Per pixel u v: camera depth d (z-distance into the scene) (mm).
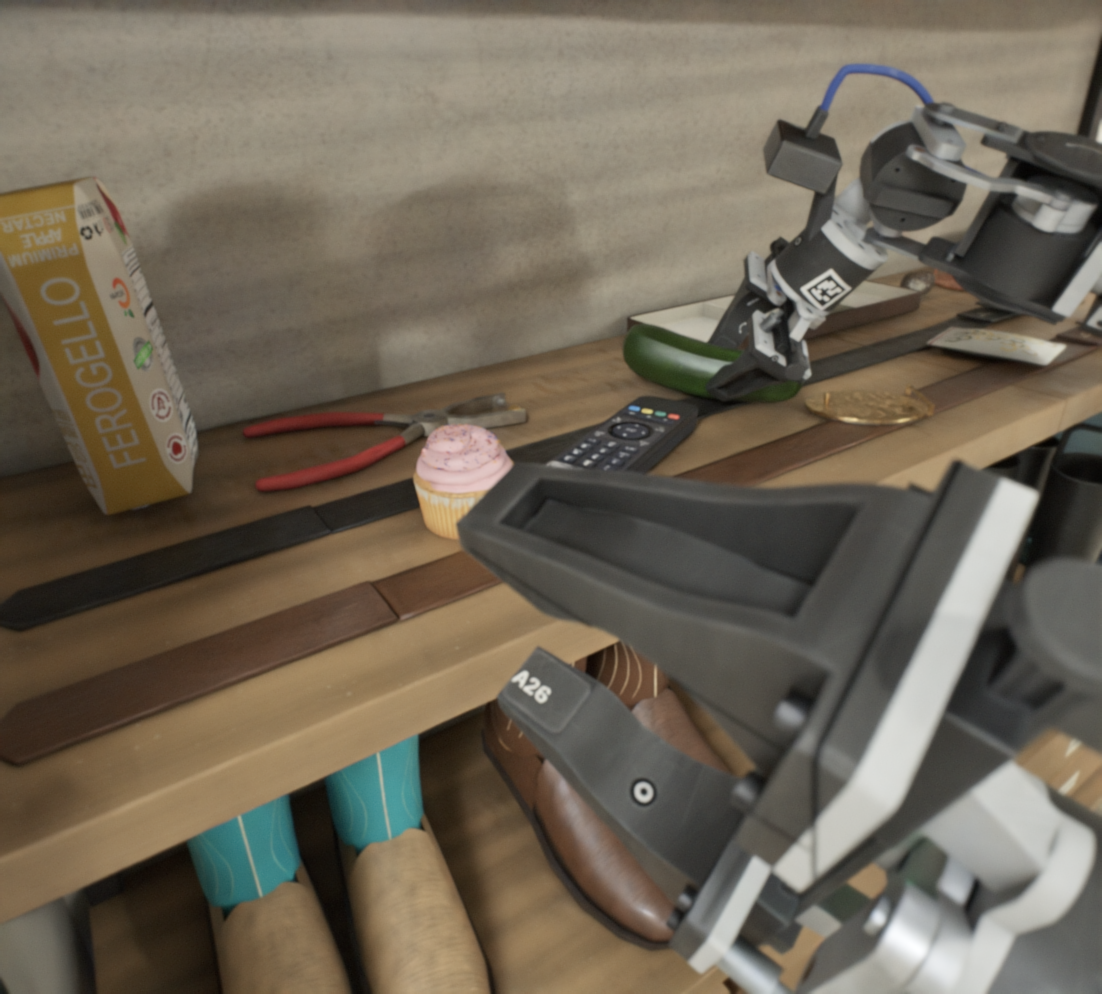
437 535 439
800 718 78
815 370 668
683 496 114
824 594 84
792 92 812
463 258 674
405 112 602
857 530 89
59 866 266
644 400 564
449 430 442
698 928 157
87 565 424
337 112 574
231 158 547
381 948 583
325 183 588
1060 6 1018
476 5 601
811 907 157
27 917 565
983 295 457
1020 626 69
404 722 331
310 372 636
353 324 641
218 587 399
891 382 638
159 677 330
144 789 279
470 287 688
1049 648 67
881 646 78
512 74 638
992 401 591
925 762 84
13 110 471
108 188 513
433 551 424
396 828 616
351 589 386
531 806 716
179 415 463
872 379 647
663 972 611
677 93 733
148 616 378
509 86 640
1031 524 992
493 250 687
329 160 584
